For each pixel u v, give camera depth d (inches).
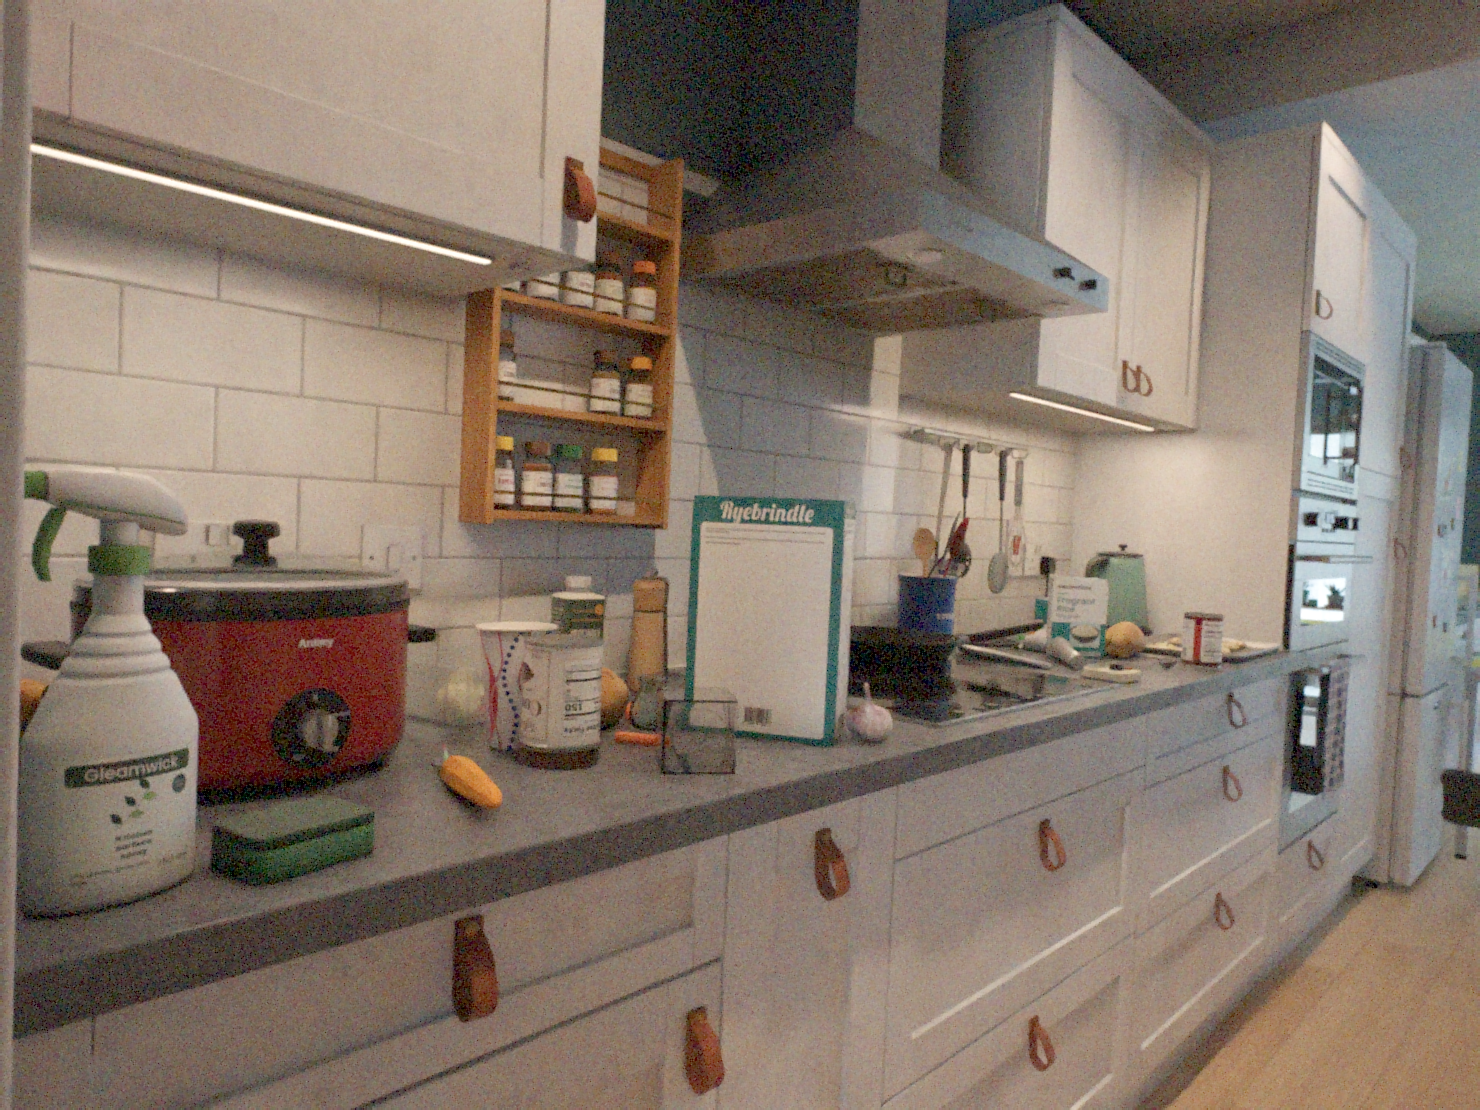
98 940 22.79
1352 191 103.92
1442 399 129.35
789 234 58.09
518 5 42.13
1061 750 60.80
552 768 39.63
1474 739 148.20
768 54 68.37
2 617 14.62
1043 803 59.89
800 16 66.42
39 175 36.14
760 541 46.69
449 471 54.77
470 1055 31.24
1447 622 141.50
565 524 60.67
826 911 44.92
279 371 47.88
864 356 81.69
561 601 56.60
